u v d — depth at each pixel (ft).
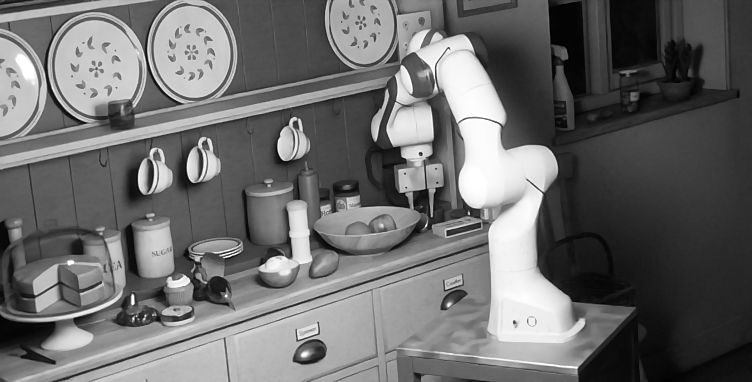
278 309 10.350
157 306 10.345
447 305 11.371
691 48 15.314
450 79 9.602
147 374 9.694
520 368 9.082
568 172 13.817
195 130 11.400
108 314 10.263
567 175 13.820
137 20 10.949
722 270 16.196
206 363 9.996
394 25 12.481
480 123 9.446
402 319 11.140
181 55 11.168
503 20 13.513
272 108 11.157
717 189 15.961
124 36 10.834
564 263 14.470
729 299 16.343
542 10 13.835
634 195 15.047
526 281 9.484
